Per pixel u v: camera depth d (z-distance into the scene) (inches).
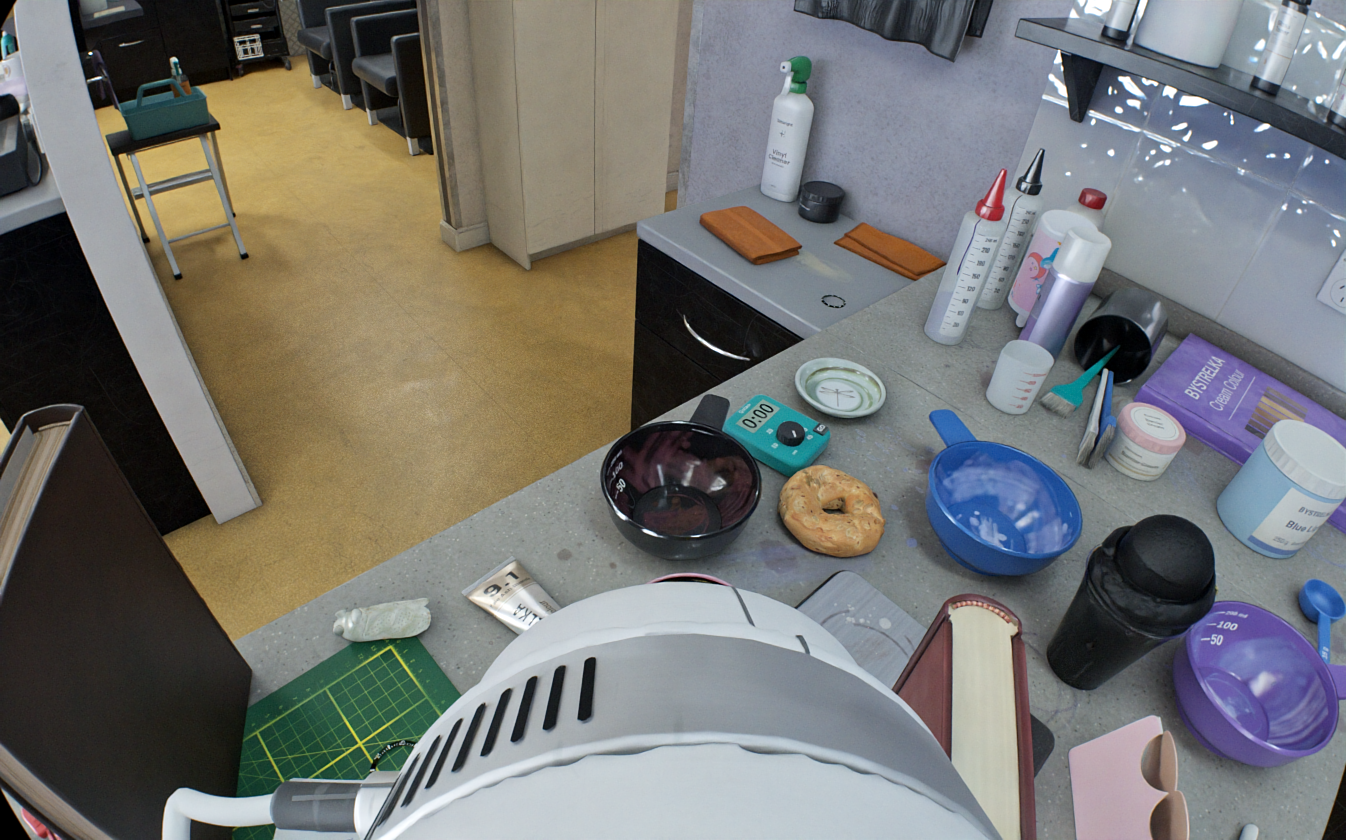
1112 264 37.24
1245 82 25.73
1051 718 18.19
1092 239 27.75
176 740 12.38
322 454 70.93
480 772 2.15
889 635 19.02
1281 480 22.08
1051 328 30.10
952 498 23.98
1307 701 17.27
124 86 153.79
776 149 48.89
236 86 168.64
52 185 42.70
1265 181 29.77
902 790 2.07
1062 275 28.76
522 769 2.11
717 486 23.21
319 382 79.77
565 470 23.99
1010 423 28.27
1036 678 19.16
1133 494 25.54
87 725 9.44
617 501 22.04
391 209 116.37
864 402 27.86
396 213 115.31
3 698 7.40
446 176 99.73
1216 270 33.14
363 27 135.06
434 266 102.54
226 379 78.66
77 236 42.29
